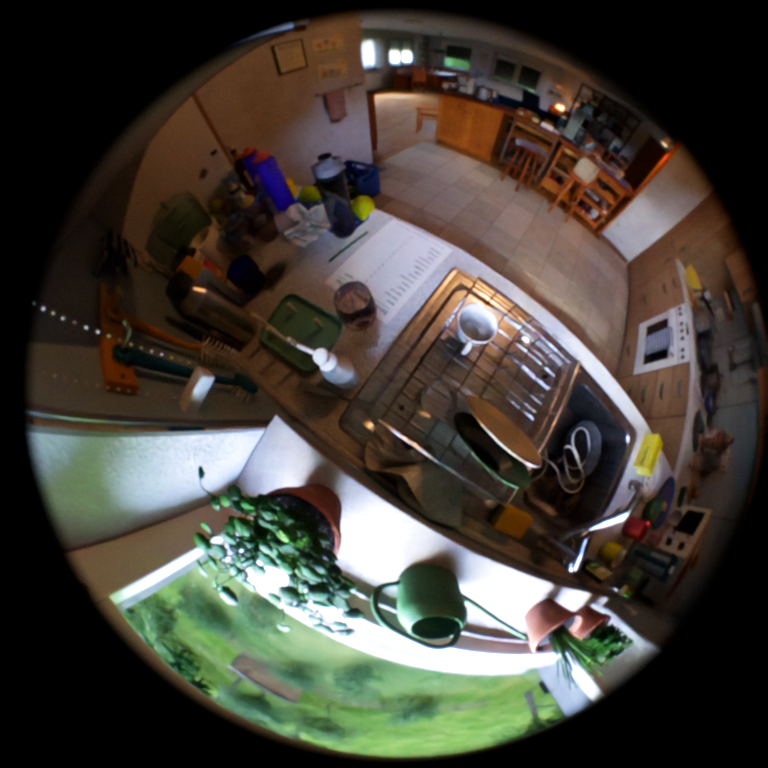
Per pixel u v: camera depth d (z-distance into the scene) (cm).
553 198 158.3
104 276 11.9
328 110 78.9
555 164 137.9
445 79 229.5
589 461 59.0
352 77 56.9
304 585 14.4
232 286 54.2
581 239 162.4
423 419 49.1
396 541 28.8
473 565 28.0
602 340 145.3
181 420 15.4
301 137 91.0
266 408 37.8
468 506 45.6
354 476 31.1
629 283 154.4
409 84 244.4
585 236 163.5
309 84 47.6
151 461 11.7
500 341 51.5
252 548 16.6
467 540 39.6
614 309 150.2
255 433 29.4
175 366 17.7
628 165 115.5
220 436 21.5
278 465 30.4
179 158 25.0
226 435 22.6
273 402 43.8
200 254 40.2
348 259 54.4
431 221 159.7
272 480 30.1
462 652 19.8
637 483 26.3
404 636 14.7
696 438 42.3
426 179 169.7
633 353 119.8
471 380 50.2
